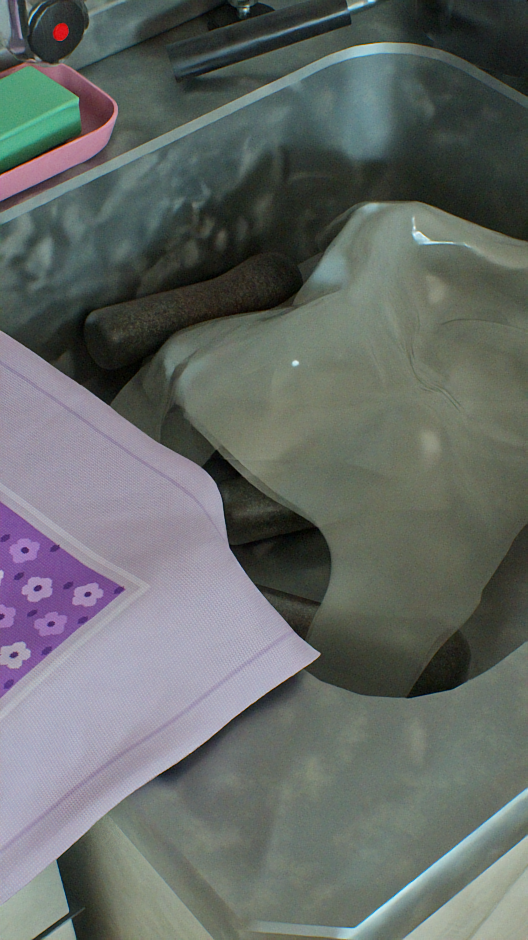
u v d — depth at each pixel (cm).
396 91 98.5
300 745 60.7
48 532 64.9
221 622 61.7
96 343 92.3
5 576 63.3
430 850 57.0
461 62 95.1
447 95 97.1
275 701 62.2
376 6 99.1
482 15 86.2
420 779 59.5
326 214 103.2
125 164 89.1
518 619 83.2
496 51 86.4
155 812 58.3
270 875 56.7
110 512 65.5
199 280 98.4
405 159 101.7
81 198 88.3
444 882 58.1
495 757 60.1
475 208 99.9
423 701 62.1
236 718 61.6
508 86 92.8
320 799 59.0
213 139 92.7
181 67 91.8
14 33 71.2
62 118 86.6
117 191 89.8
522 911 74.4
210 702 61.1
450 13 88.1
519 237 97.7
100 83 93.6
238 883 56.2
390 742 60.7
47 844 58.8
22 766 59.2
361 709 61.8
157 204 92.5
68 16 74.3
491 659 81.4
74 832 58.6
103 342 91.6
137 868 66.0
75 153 86.1
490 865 60.8
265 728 61.3
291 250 102.4
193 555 62.9
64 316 92.3
